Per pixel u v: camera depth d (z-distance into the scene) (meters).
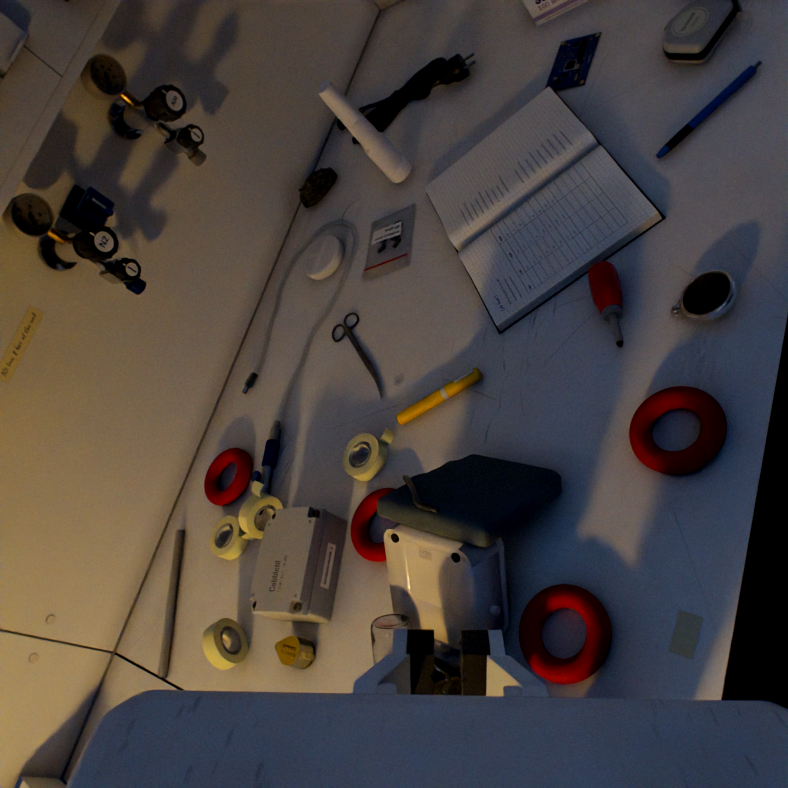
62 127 0.916
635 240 0.779
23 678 0.914
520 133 0.943
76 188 0.929
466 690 0.245
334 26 1.261
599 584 0.643
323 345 1.022
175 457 1.065
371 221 1.081
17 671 0.908
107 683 0.987
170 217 1.038
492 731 0.193
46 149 0.903
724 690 0.552
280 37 1.173
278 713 0.201
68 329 0.935
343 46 1.280
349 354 0.980
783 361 0.640
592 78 0.928
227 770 0.182
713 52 0.826
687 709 0.200
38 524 0.919
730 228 0.717
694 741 0.189
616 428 0.698
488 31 1.111
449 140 1.051
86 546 0.968
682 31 0.826
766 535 0.891
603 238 0.792
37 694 0.929
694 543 0.610
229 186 1.112
